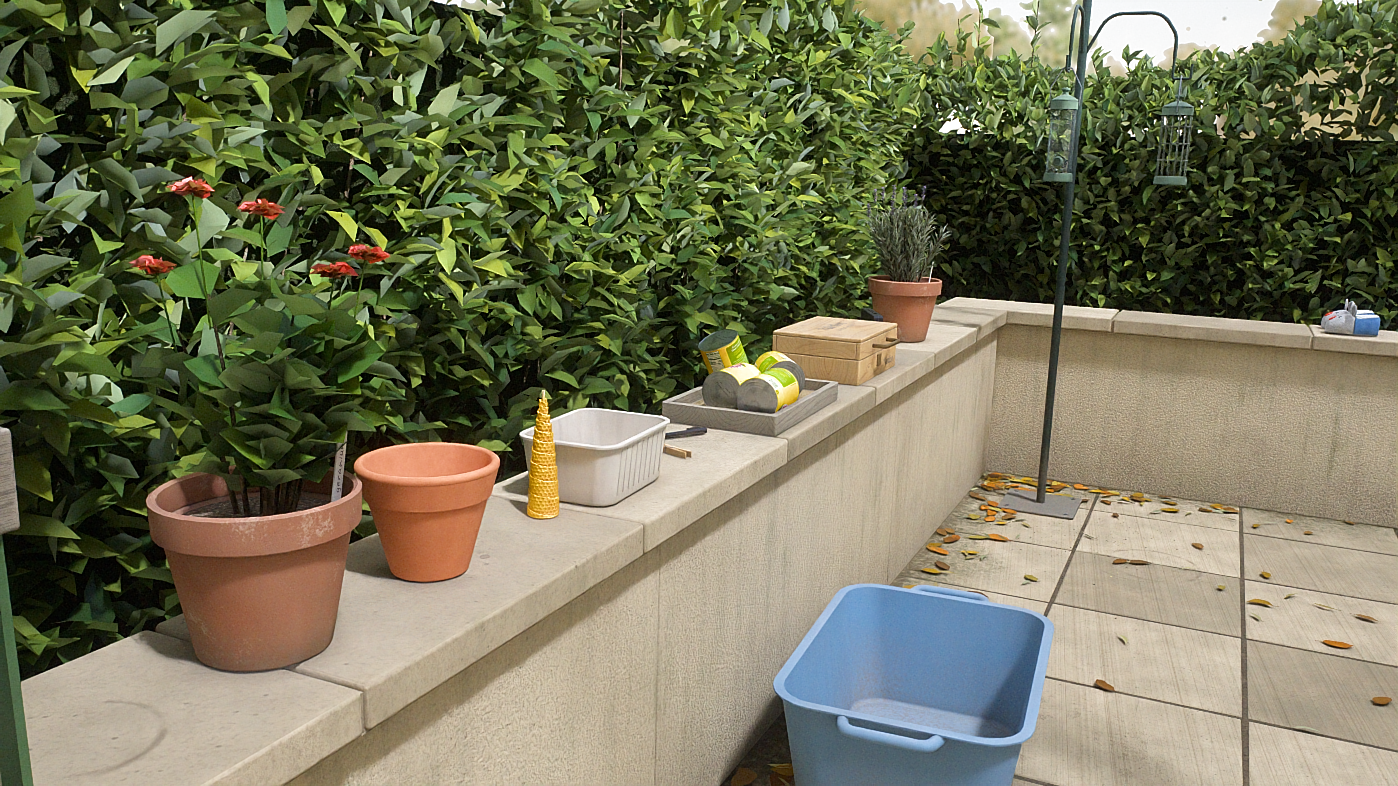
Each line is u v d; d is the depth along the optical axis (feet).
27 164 3.415
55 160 4.102
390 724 3.334
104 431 3.889
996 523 10.429
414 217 5.157
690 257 7.781
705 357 6.612
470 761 3.742
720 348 6.533
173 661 3.184
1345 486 10.750
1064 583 8.963
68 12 3.475
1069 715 6.792
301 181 4.830
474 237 5.743
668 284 8.212
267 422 3.014
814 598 7.034
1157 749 6.421
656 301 7.905
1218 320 11.413
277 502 3.235
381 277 5.777
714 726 5.724
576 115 6.918
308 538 3.033
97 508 3.954
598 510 4.661
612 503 4.704
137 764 2.650
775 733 6.474
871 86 11.235
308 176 5.231
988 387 11.763
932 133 13.085
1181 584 9.017
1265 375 10.882
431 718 3.516
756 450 5.710
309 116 4.916
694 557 5.250
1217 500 11.263
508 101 5.695
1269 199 11.722
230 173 4.823
